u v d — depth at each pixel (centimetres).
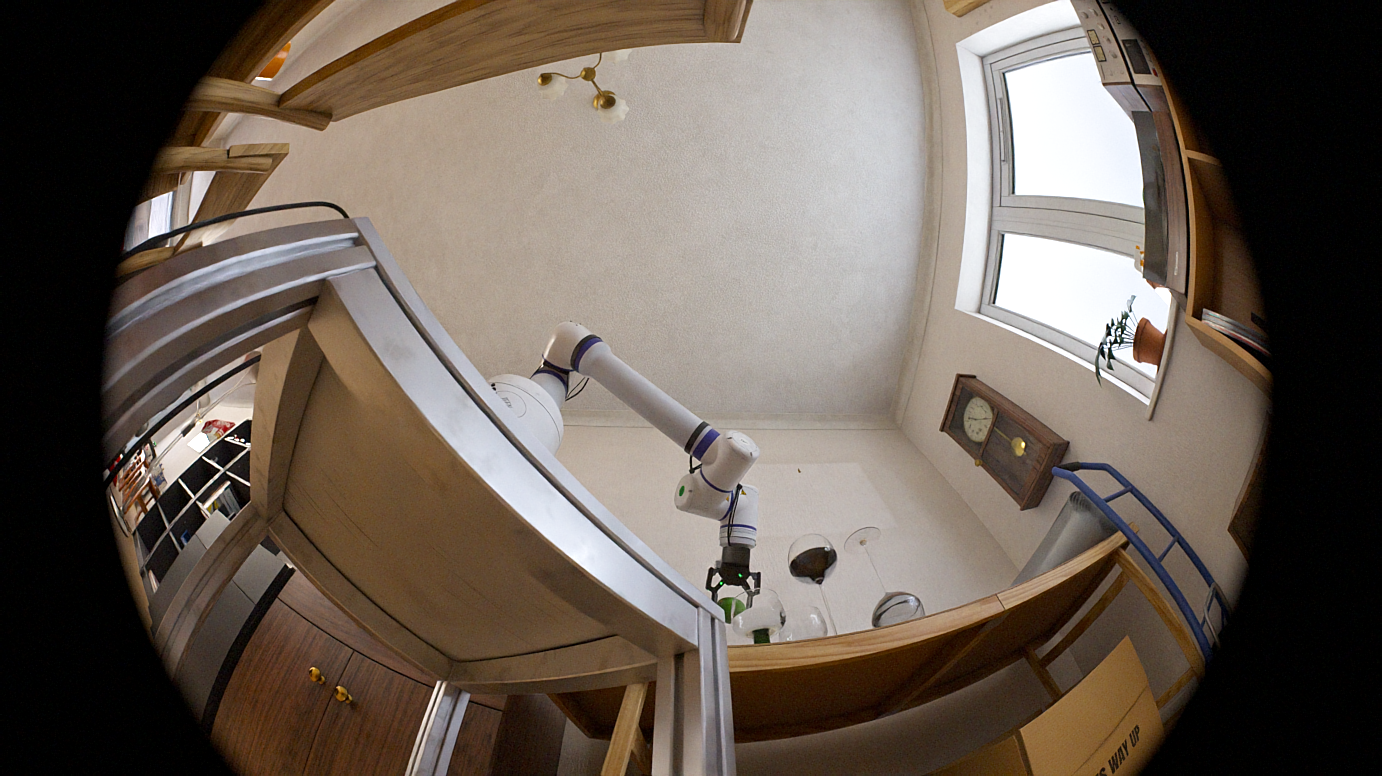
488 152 142.7
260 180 15.2
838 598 101.9
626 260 172.9
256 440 14.6
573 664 26.0
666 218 163.7
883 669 47.5
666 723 17.1
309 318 11.0
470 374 17.3
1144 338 43.5
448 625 29.3
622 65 125.2
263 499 17.9
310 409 17.5
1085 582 48.7
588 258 172.0
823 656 36.6
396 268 14.8
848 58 117.8
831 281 176.4
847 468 171.0
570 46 16.1
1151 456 40.6
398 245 160.9
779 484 160.3
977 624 36.5
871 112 132.5
